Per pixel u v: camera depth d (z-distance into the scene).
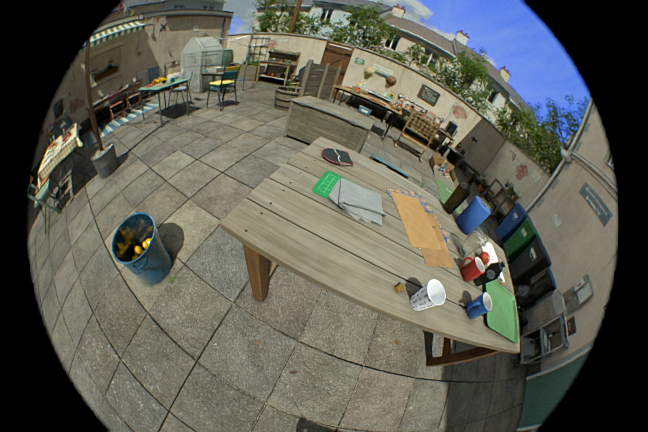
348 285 0.478
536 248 1.547
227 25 3.664
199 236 1.198
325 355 0.943
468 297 0.552
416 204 0.834
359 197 0.700
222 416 0.502
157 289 0.836
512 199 2.763
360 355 0.983
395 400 0.777
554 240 1.350
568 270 0.838
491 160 4.151
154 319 0.714
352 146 2.224
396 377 0.901
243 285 1.095
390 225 0.679
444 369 0.956
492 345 0.413
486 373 0.898
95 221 0.798
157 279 0.837
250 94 3.755
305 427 0.590
